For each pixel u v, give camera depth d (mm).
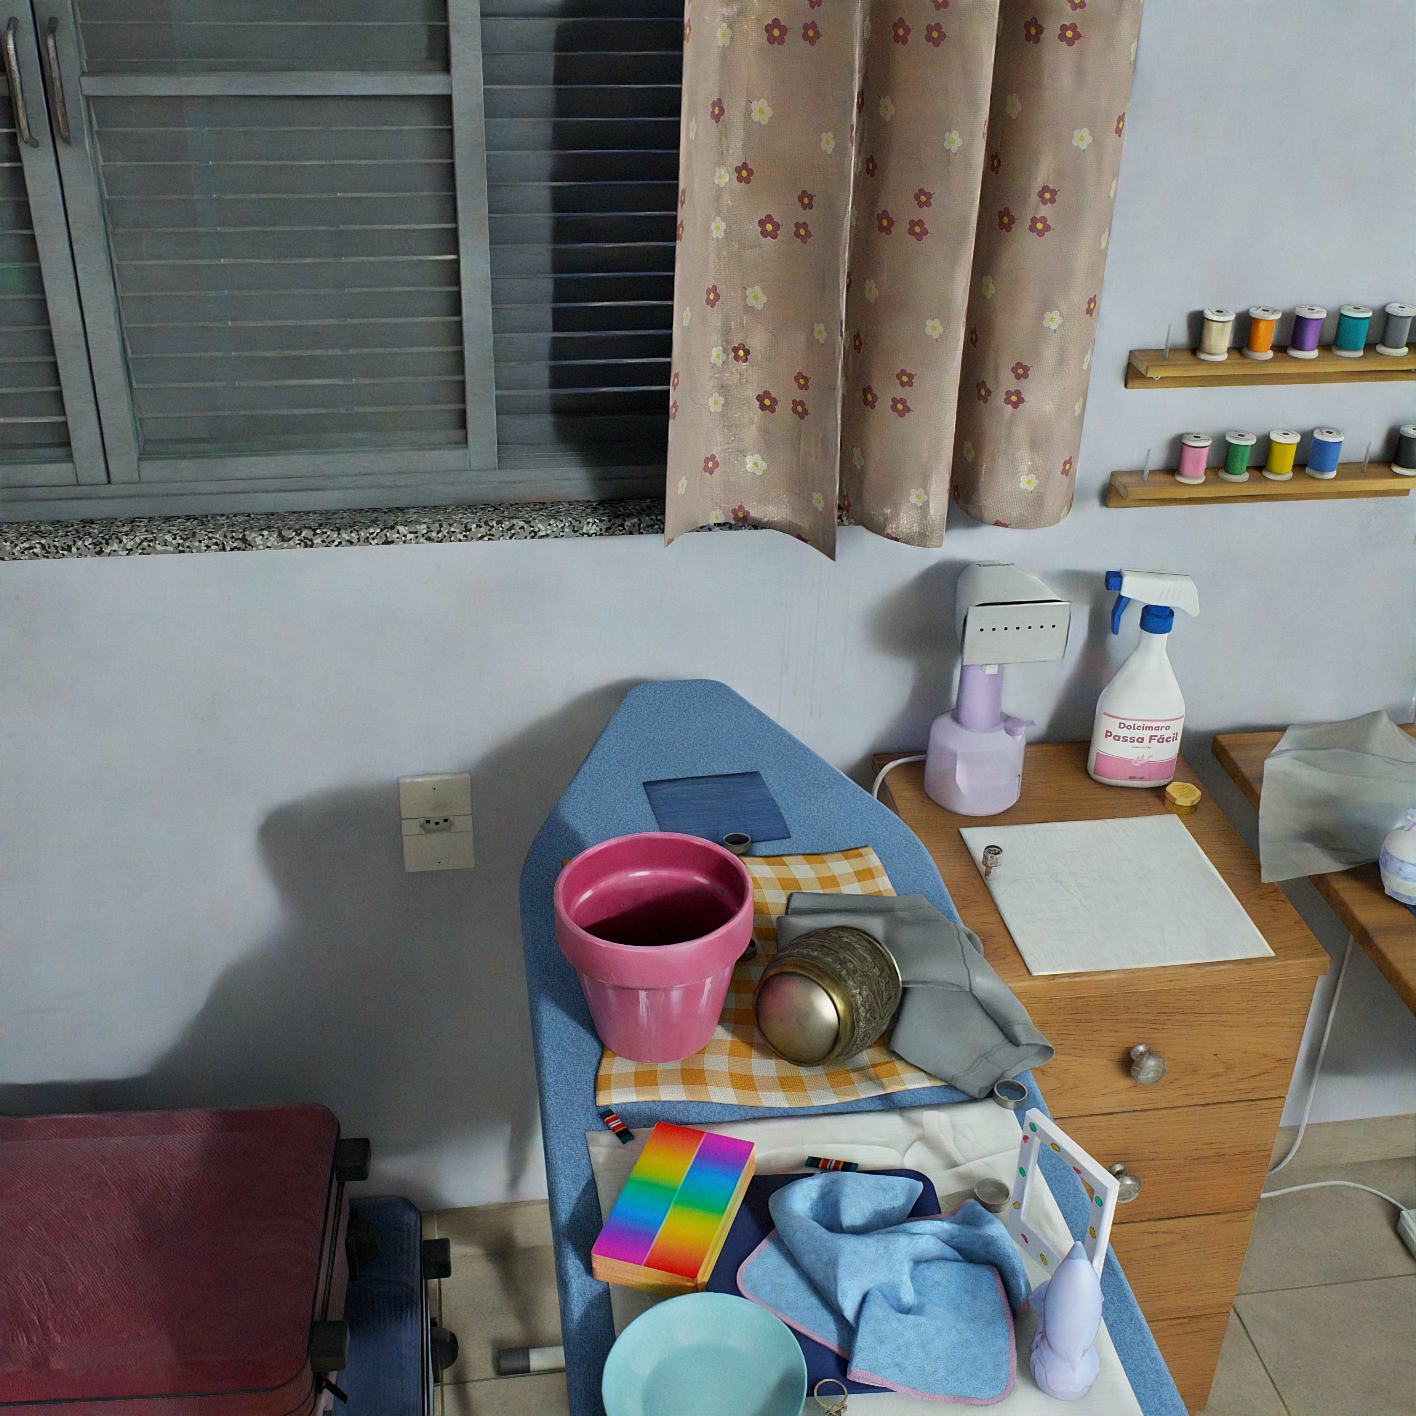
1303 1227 2264
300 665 1744
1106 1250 1107
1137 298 1686
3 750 1740
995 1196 1143
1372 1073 2298
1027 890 1678
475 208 1572
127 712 1740
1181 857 1734
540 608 1754
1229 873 1714
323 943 1922
